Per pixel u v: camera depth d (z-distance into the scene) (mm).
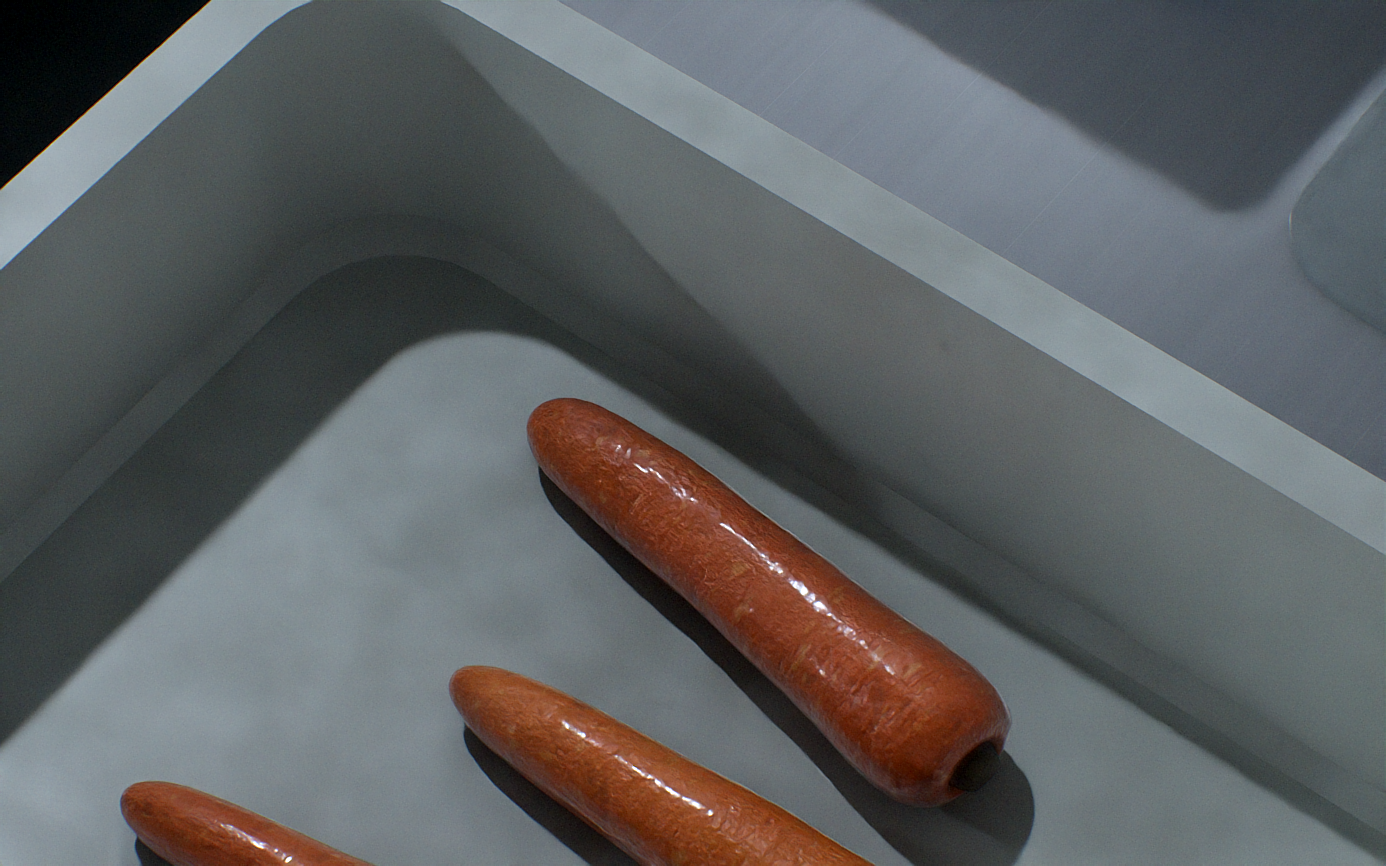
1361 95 574
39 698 503
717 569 500
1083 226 558
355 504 522
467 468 526
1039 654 508
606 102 509
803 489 524
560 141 521
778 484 525
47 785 495
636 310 534
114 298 514
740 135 504
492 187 538
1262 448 473
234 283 536
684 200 511
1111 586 502
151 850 489
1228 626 491
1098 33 582
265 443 529
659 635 510
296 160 535
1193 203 561
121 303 515
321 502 523
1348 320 548
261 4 518
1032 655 508
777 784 496
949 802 494
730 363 527
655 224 518
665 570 506
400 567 516
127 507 522
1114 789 495
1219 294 551
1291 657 487
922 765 480
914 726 480
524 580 515
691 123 505
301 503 522
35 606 512
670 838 474
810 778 496
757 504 523
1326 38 581
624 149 513
